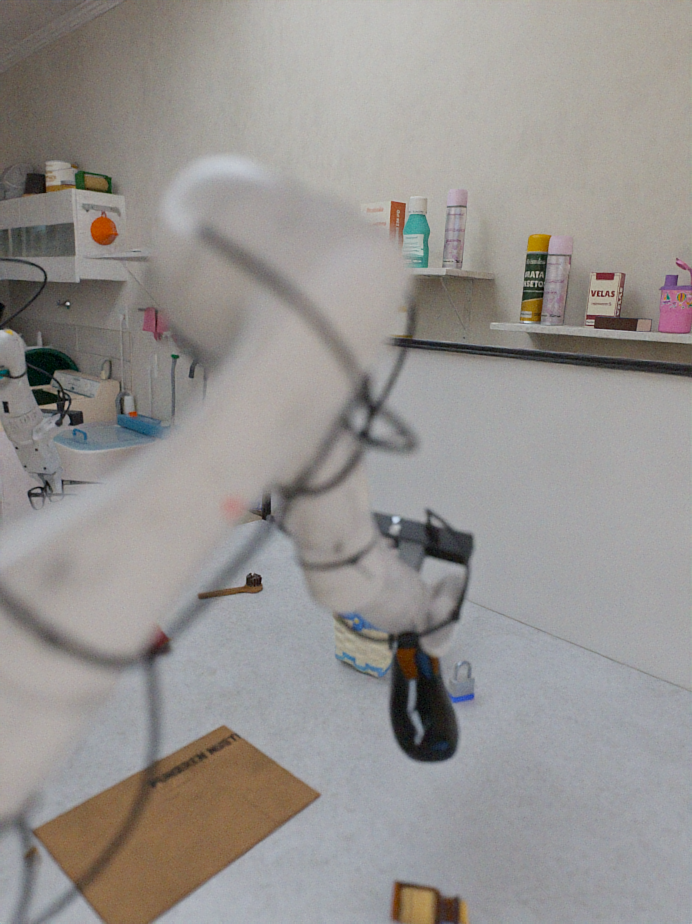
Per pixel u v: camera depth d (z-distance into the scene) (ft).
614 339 5.783
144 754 3.161
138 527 0.836
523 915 2.408
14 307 15.617
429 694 2.592
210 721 3.423
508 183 6.286
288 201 0.894
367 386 1.312
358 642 3.836
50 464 4.286
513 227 6.313
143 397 11.841
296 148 8.233
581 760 3.244
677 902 2.487
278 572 5.296
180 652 4.065
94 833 2.674
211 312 0.908
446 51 6.559
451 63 6.538
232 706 3.555
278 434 0.907
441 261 6.945
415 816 2.849
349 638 3.866
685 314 4.977
